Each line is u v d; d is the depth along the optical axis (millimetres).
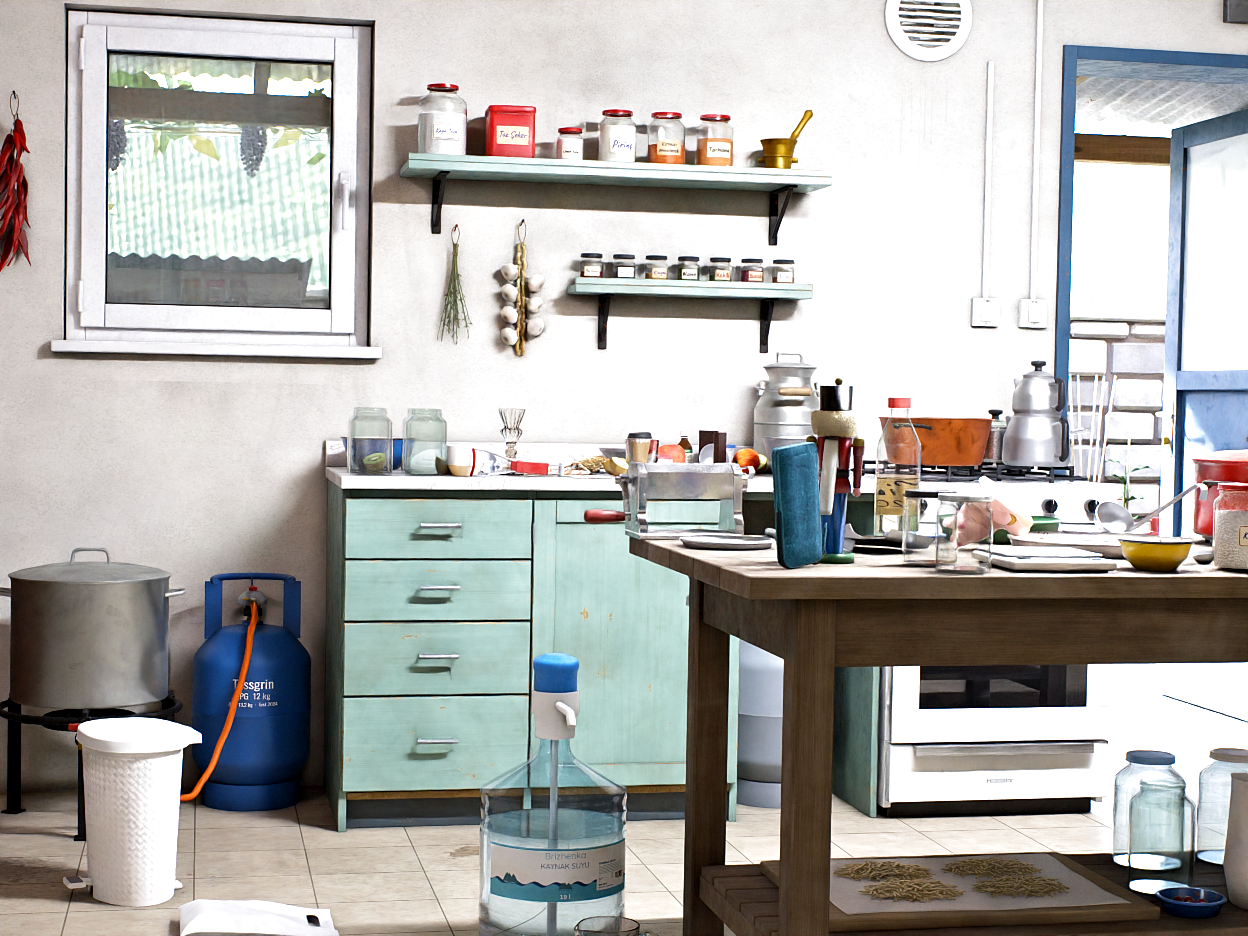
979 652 3149
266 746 5031
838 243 5631
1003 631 3155
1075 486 5123
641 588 4950
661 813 5038
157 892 4125
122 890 4107
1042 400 5191
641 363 5529
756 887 3543
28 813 4982
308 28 5379
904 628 3121
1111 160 8122
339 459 5351
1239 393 6856
